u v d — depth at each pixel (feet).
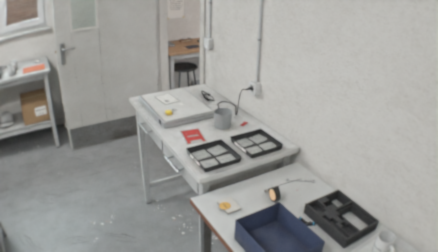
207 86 8.364
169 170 10.229
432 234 3.728
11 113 10.595
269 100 6.483
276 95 6.265
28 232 7.346
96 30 9.899
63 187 9.179
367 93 4.464
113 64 10.625
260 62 6.476
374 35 4.138
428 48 3.448
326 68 5.048
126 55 10.735
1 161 10.047
